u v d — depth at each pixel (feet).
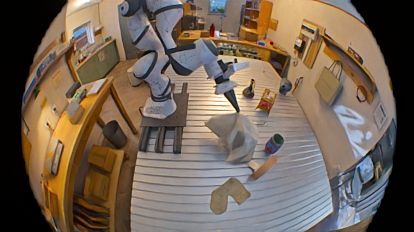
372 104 0.867
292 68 5.062
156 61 1.593
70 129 1.727
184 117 2.512
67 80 1.995
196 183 1.921
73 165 1.494
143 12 1.067
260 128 2.653
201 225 1.505
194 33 5.349
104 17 5.234
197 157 2.197
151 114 2.476
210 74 1.612
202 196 1.831
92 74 6.304
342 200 2.973
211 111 2.854
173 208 1.637
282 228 1.391
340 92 2.332
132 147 4.751
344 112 2.241
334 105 2.718
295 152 2.320
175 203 1.723
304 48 3.708
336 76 2.180
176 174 1.985
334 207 2.920
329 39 1.754
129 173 4.073
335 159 2.561
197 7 13.330
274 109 3.056
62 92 1.856
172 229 1.445
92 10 3.213
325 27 1.931
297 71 4.706
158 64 1.652
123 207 3.213
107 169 3.247
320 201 1.567
